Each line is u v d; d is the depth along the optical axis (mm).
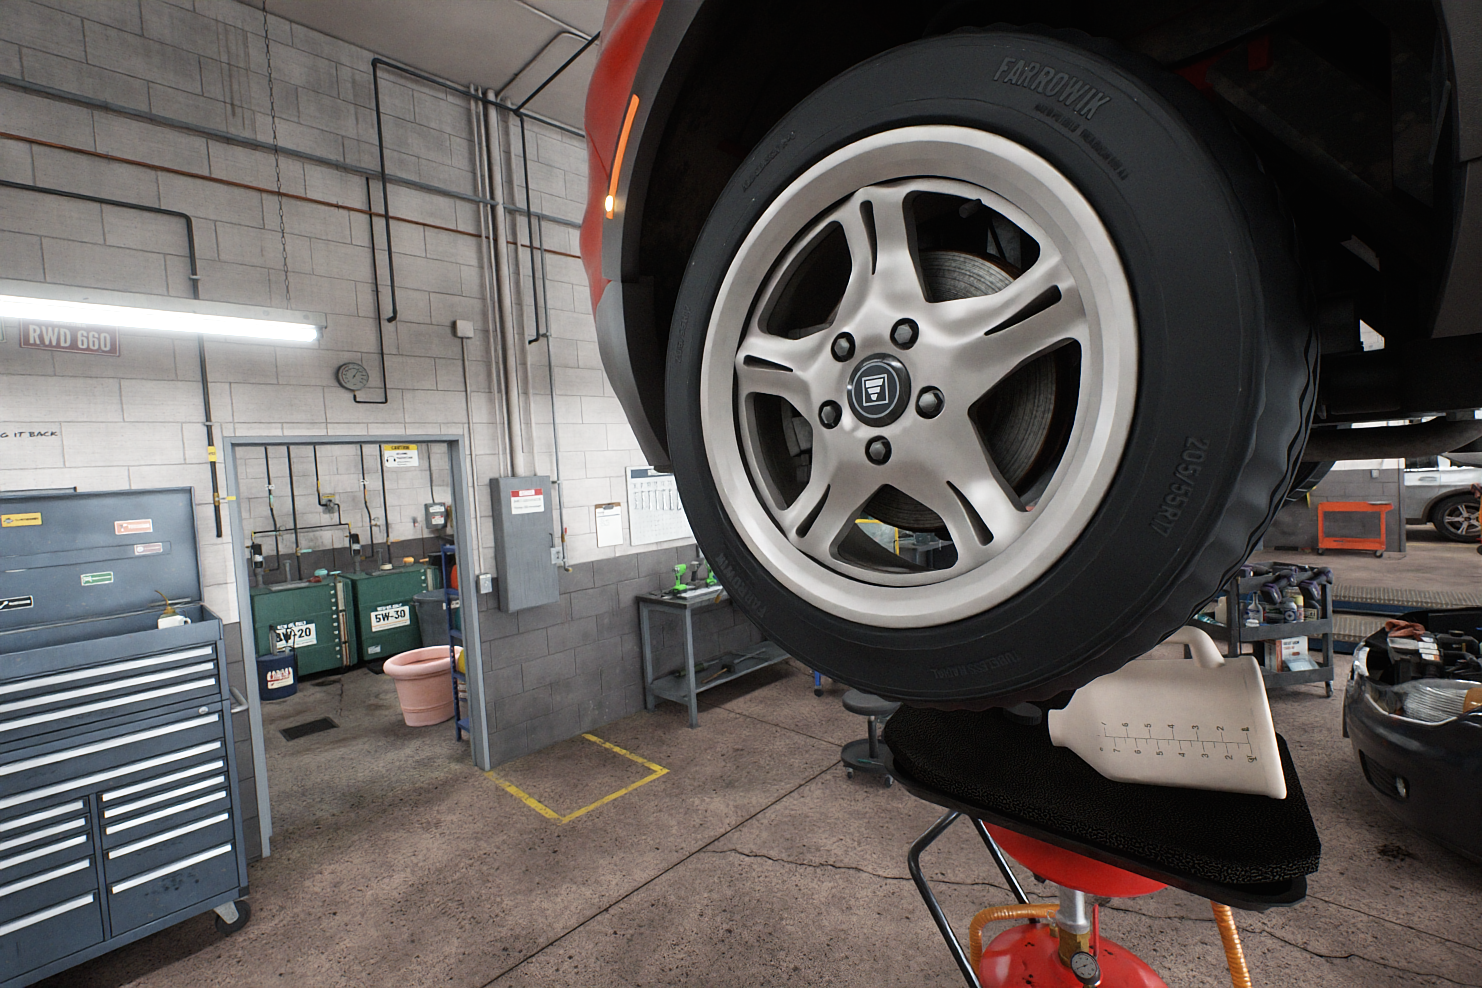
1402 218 613
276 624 6048
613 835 3282
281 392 3352
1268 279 417
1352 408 699
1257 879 877
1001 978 1308
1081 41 485
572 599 4554
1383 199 617
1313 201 1413
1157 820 1071
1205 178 425
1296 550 9900
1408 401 646
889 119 577
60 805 2337
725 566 772
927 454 604
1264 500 439
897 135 576
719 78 828
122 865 2450
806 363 701
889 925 2534
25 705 2265
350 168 3536
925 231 792
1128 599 474
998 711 1465
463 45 3677
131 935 2464
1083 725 1193
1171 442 446
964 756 1271
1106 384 481
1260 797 1078
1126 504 467
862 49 871
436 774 4095
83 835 2366
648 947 2496
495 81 4027
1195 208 429
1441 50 484
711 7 704
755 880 2858
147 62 3000
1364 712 2893
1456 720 2477
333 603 6385
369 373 3648
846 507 695
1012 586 534
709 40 778
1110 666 509
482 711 4084
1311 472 1542
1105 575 482
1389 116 611
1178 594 467
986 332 567
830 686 5243
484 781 3959
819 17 805
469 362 4054
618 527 4833
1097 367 491
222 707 2667
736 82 845
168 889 2542
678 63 746
